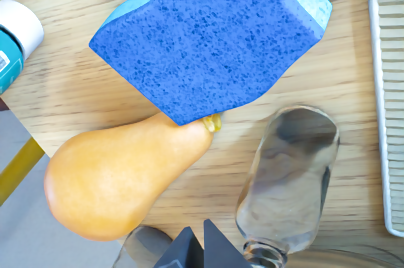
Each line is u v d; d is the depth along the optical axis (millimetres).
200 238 426
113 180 320
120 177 320
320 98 292
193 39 256
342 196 339
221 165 357
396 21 244
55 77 351
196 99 282
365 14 250
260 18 236
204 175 370
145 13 255
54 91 361
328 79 282
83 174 324
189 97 283
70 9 307
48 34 327
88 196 323
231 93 272
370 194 330
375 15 244
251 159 344
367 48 262
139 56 275
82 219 328
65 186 326
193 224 416
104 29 272
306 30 233
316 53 273
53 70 347
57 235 943
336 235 368
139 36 266
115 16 274
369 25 253
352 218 350
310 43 237
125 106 348
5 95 382
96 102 355
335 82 282
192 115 292
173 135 308
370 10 243
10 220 1038
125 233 346
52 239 941
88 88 348
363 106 286
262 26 239
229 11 239
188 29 253
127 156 318
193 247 140
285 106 304
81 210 325
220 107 281
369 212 341
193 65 267
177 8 247
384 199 322
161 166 315
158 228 436
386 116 281
